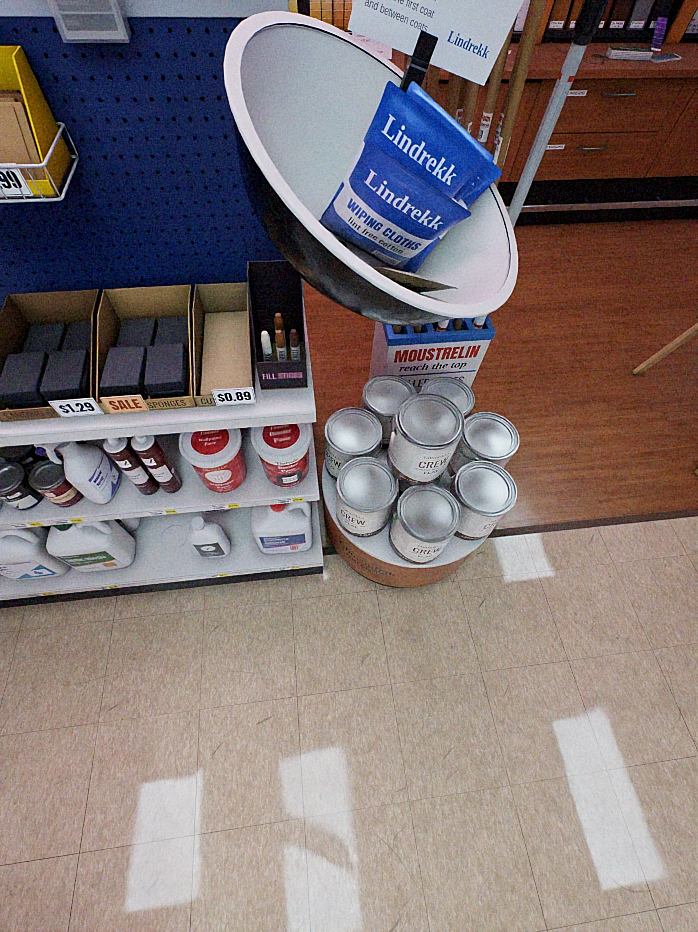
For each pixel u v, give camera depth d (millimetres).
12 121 605
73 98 642
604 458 1856
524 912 1121
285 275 769
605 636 1480
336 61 594
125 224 807
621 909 1130
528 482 1783
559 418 1961
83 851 1156
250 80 511
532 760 1291
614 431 1932
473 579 1568
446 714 1346
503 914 1118
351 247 667
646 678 1416
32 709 1319
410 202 518
